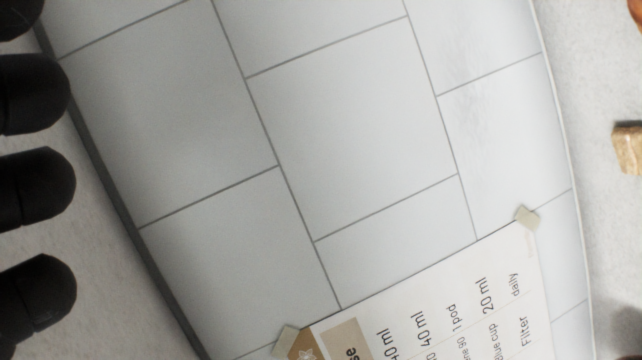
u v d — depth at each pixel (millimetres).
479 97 415
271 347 422
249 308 408
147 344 298
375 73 388
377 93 392
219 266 393
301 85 376
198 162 370
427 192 424
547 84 430
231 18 351
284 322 420
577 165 445
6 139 217
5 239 182
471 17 396
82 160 327
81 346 209
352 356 443
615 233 423
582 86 390
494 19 402
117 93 343
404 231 427
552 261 480
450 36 396
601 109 378
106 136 348
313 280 417
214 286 396
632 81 329
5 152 211
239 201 385
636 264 406
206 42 351
